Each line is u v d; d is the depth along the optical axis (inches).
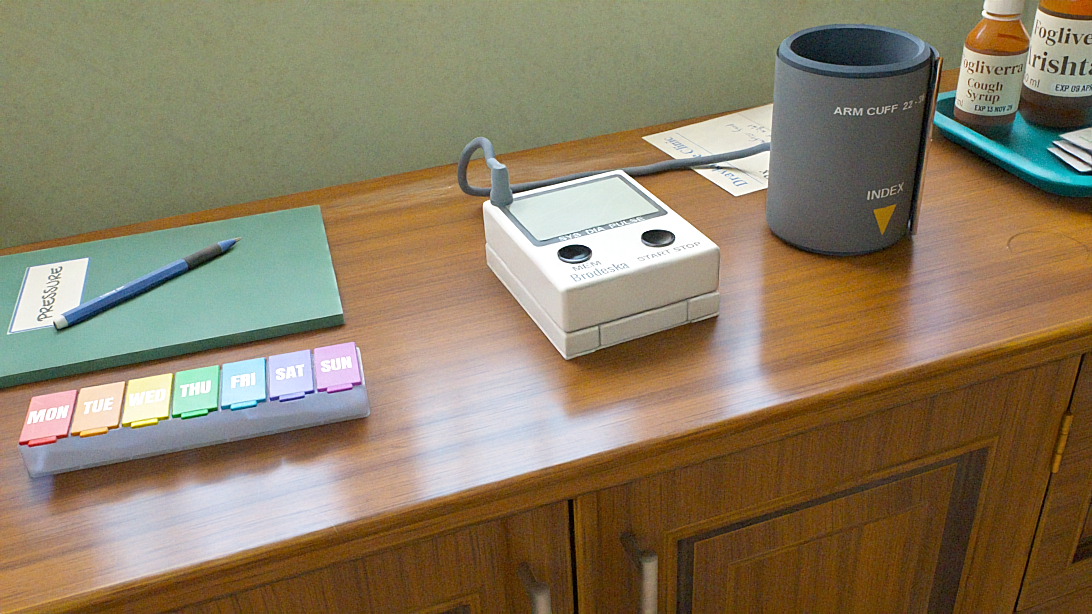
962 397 25.67
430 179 34.06
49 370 25.25
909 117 26.49
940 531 28.51
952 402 25.63
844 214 27.56
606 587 24.65
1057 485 28.91
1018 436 27.21
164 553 20.09
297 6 35.33
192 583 19.73
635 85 41.15
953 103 35.54
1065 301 25.96
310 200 33.17
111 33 33.78
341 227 31.45
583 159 34.78
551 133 40.93
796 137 27.23
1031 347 24.71
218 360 25.67
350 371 23.20
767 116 37.04
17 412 24.26
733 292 27.13
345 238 30.83
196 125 36.12
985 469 27.29
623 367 24.53
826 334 25.26
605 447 22.09
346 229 31.32
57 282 28.81
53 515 21.17
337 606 22.06
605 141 35.97
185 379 23.27
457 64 38.23
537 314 26.00
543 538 23.15
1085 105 34.00
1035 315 25.50
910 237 29.12
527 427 22.81
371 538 20.66
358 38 36.55
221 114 36.23
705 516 24.61
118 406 22.53
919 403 25.23
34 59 33.39
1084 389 27.18
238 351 25.97
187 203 37.35
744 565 26.05
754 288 27.24
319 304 27.08
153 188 36.68
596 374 24.35
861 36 28.50
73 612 19.16
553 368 24.65
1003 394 26.15
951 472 27.38
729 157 33.36
